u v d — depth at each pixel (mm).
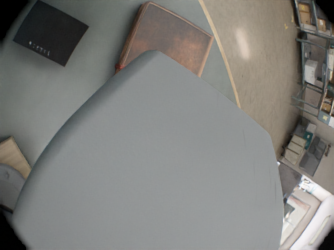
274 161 56
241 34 1492
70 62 209
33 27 133
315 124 3929
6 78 149
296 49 2524
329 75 2129
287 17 1938
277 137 3428
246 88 1888
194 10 282
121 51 248
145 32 234
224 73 399
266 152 55
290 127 3961
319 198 5736
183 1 261
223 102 52
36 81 187
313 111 3728
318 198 5826
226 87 423
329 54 1837
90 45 216
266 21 1648
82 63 221
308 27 2209
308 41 2305
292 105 3209
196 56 305
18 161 194
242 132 50
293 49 2421
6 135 176
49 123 224
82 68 225
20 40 129
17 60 152
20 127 192
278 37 1943
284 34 2031
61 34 164
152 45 250
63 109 231
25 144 205
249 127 55
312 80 2743
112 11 208
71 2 164
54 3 148
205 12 296
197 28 279
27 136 204
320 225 3470
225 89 424
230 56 1527
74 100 237
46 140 229
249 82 1879
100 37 219
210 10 1182
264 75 2038
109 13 208
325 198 5212
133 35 226
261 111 2361
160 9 227
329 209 3615
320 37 2069
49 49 164
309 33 2265
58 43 168
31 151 216
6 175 173
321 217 4014
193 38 284
